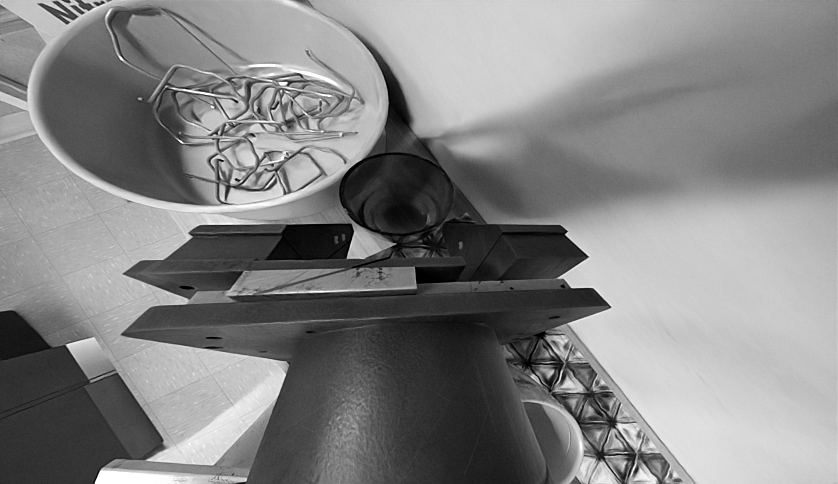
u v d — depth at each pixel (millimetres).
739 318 85
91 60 154
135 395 926
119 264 983
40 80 137
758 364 90
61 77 145
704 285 88
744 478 145
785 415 95
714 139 61
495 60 101
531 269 68
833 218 53
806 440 94
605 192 98
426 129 203
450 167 213
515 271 68
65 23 179
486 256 82
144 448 857
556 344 213
